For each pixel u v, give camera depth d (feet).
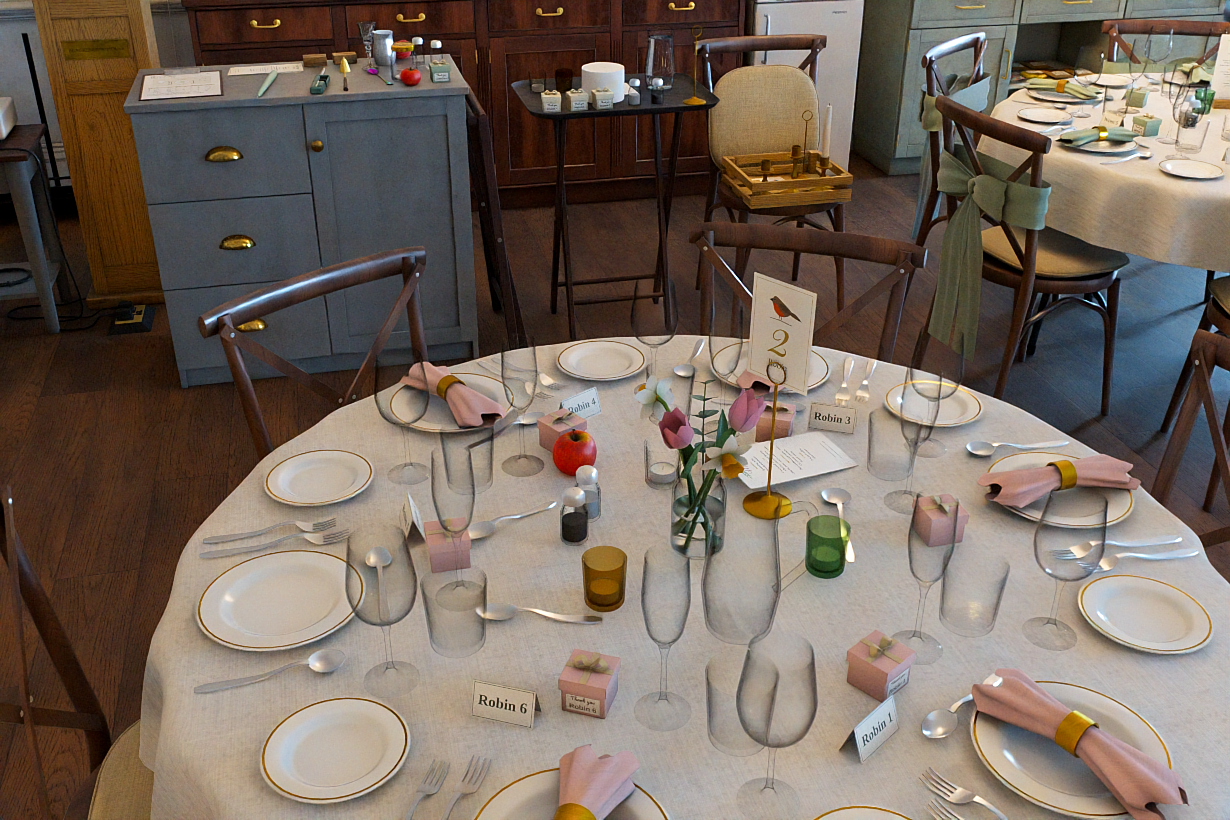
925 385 6.793
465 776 4.245
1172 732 4.449
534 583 5.237
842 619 5.025
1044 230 11.731
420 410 6.582
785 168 13.547
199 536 5.549
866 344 13.223
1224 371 12.667
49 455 11.081
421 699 4.591
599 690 4.427
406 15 15.498
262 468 6.072
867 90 18.847
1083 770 4.259
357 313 12.294
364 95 11.251
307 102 11.158
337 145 11.468
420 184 11.834
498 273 13.714
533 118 16.532
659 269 13.795
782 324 5.328
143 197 13.669
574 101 12.011
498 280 13.753
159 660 4.817
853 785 4.215
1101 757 4.139
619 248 15.773
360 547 5.471
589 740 4.404
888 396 6.669
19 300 14.217
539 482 5.964
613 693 4.569
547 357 7.202
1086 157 10.830
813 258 15.480
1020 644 4.887
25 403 11.966
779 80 13.358
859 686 4.637
